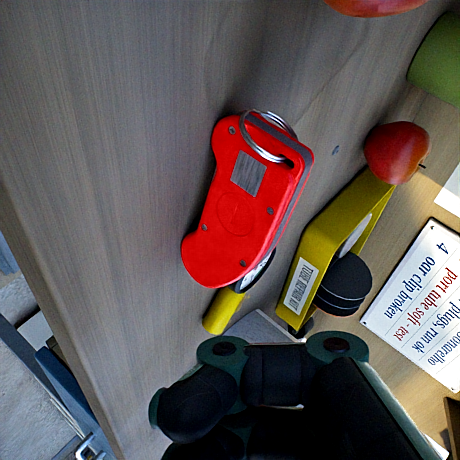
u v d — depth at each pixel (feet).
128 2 0.526
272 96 0.941
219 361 0.329
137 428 1.621
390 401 0.281
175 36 0.618
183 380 0.315
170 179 0.821
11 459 7.866
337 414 0.284
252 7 0.713
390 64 1.440
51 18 0.464
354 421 0.270
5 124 0.494
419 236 2.666
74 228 0.690
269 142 0.776
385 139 1.641
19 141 0.521
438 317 2.947
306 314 2.369
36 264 0.691
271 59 0.851
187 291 1.215
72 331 0.870
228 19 0.685
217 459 0.313
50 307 0.836
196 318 1.411
